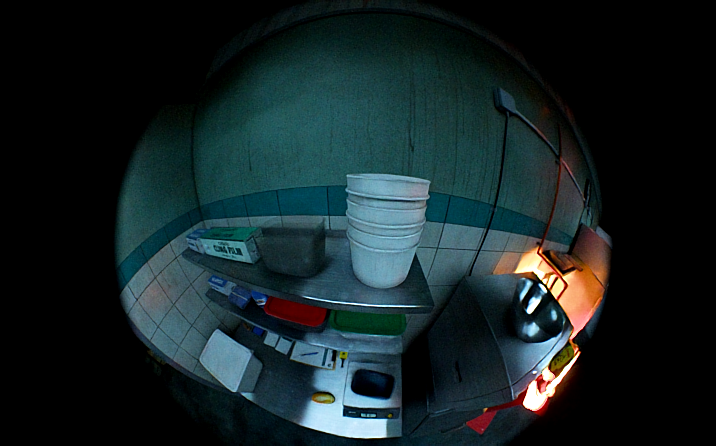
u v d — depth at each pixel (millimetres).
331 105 288
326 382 559
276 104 272
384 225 216
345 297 275
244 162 375
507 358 141
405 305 256
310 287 293
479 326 284
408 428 342
